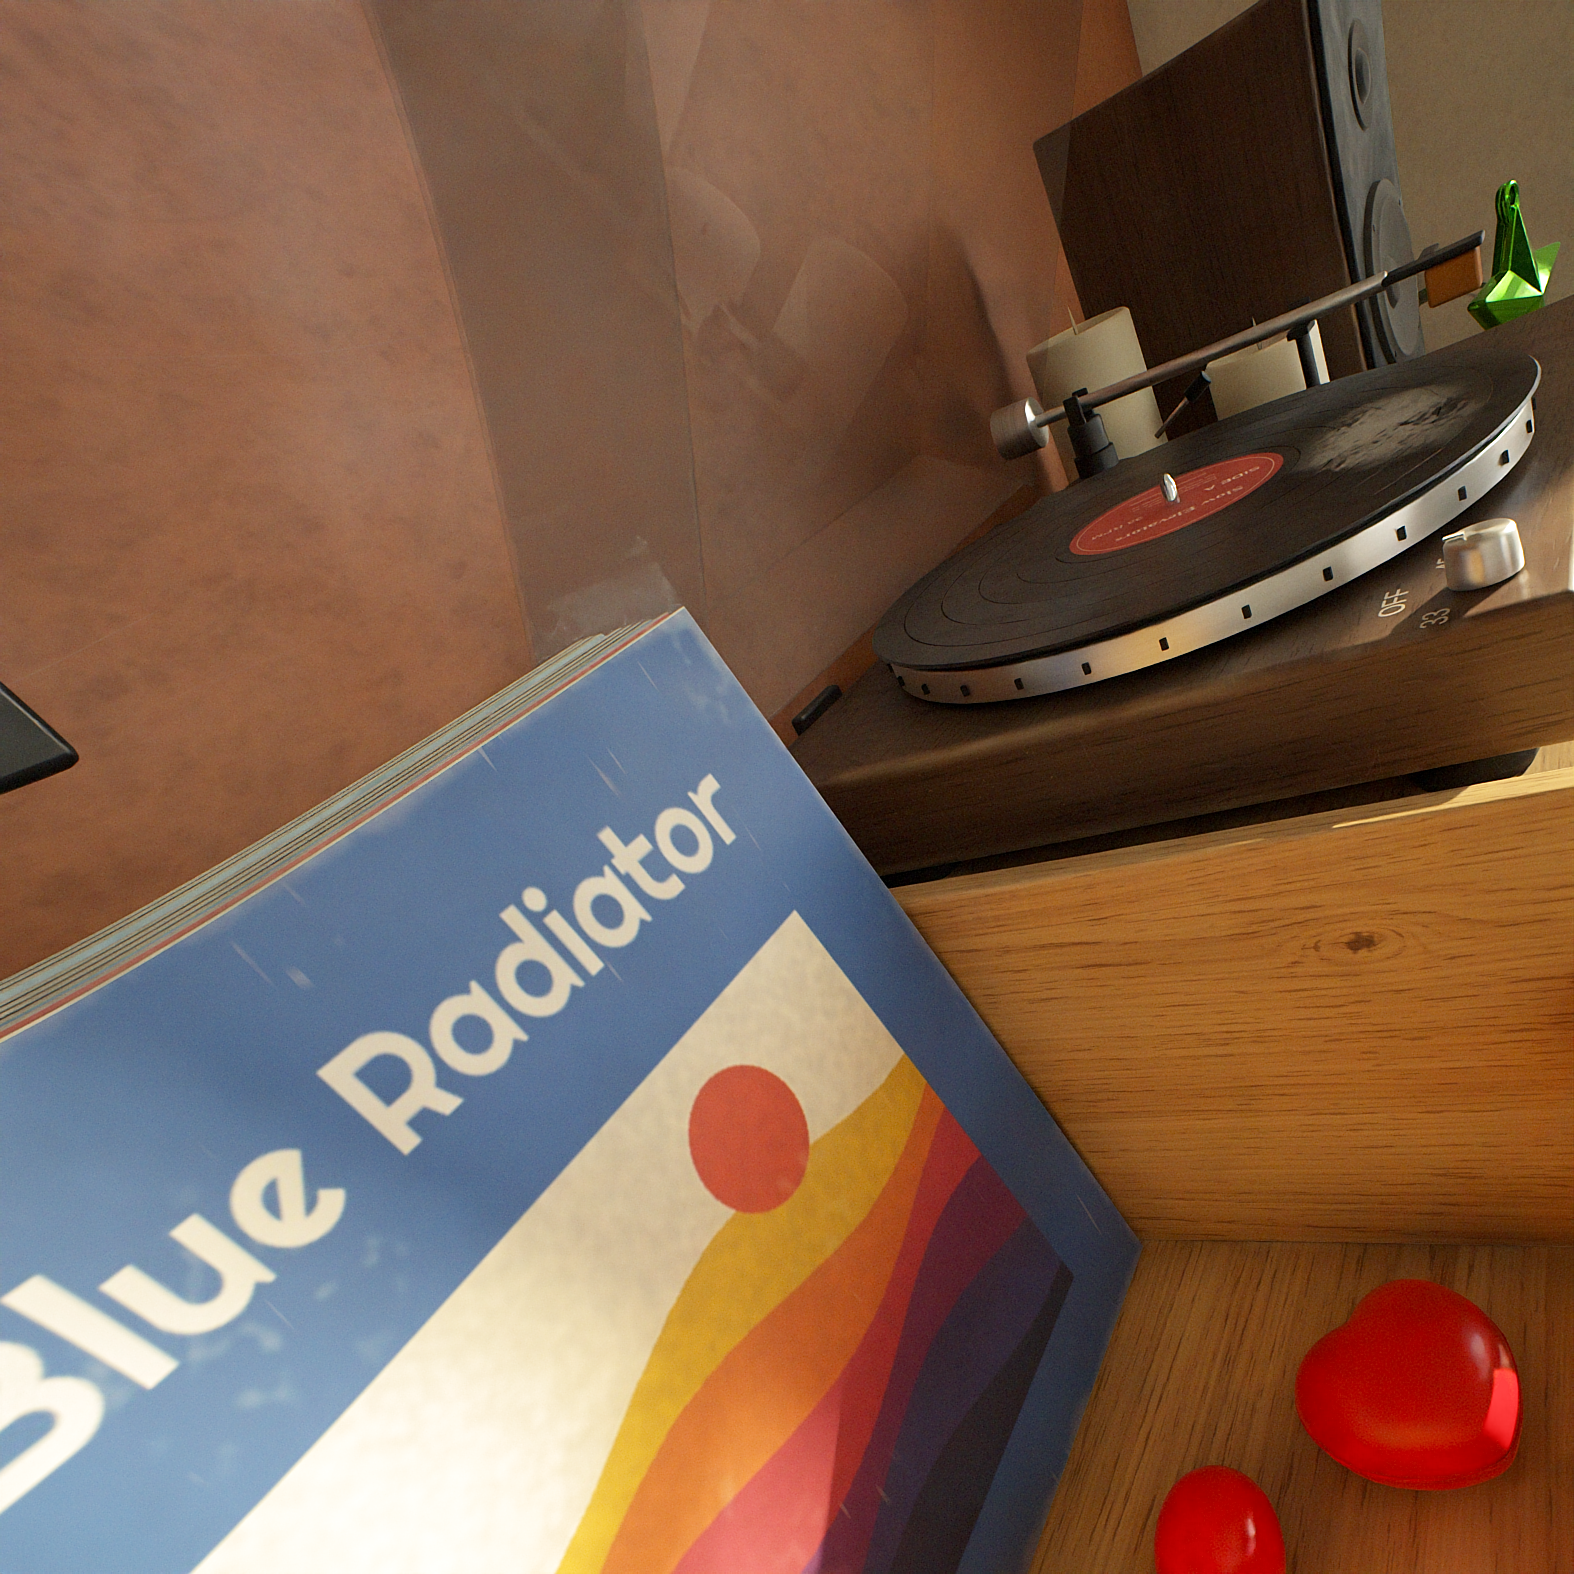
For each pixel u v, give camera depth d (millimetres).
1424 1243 470
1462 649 386
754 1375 349
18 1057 241
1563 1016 385
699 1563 323
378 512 499
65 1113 244
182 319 454
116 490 426
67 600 410
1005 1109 470
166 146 465
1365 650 396
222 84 485
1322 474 490
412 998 297
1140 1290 506
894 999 433
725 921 379
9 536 403
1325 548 429
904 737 508
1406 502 435
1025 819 481
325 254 500
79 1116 245
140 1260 247
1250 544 451
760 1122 372
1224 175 811
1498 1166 432
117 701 415
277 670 457
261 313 475
